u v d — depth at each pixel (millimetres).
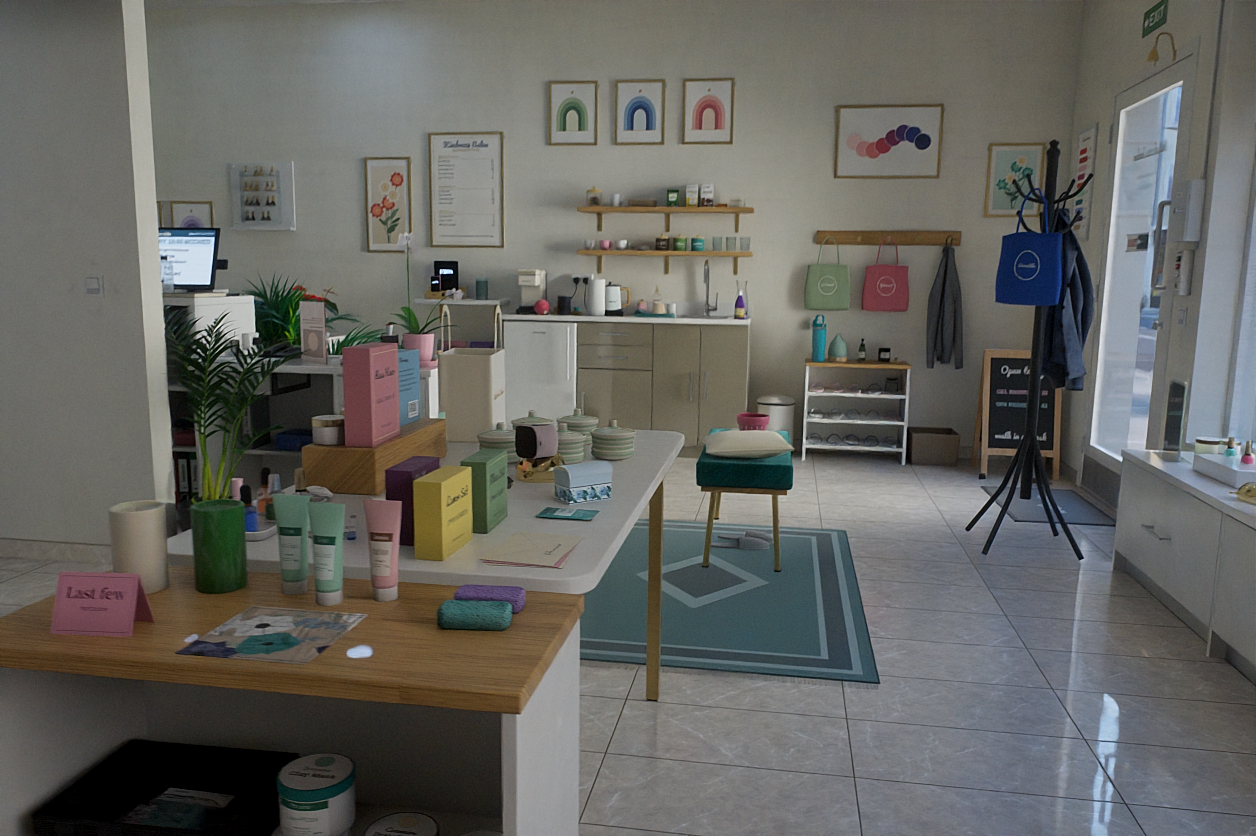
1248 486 2929
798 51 6032
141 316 3595
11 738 1184
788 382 6362
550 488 1890
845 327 6245
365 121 6569
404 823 1221
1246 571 2775
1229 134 3818
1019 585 3672
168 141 6832
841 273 6127
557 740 1198
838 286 6138
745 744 2401
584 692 2686
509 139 6423
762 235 6243
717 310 6355
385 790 1389
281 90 6635
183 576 1354
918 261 6106
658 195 6315
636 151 6295
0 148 3585
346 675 1032
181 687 1420
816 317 6069
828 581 3673
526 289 6317
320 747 1396
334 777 1194
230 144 6758
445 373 2357
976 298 6082
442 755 1364
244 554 1308
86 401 3690
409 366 2089
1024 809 2125
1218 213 3868
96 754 1335
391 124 6542
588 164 6361
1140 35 4746
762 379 6388
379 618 1201
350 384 1795
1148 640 3130
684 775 2249
